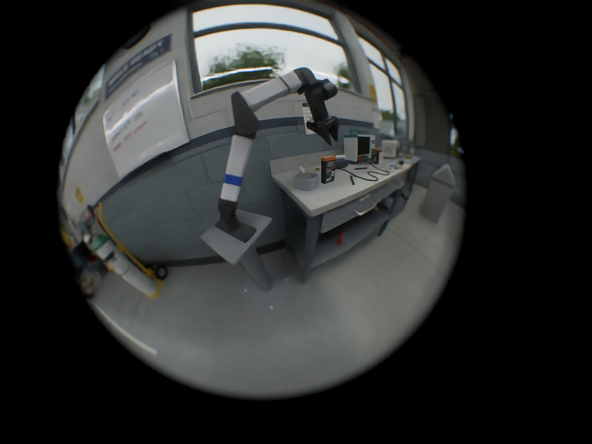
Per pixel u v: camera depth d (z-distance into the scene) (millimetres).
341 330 277
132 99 268
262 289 671
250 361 206
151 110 368
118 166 420
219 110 502
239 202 775
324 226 371
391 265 470
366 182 357
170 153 536
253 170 697
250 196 771
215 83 3291
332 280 641
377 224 644
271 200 815
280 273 831
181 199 678
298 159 690
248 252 427
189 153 569
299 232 873
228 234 385
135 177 515
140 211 628
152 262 908
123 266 407
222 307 597
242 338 367
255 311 561
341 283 587
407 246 486
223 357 217
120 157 403
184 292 696
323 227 373
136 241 737
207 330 400
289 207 875
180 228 774
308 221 395
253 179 723
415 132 805
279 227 949
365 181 367
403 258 434
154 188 594
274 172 699
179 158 565
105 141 291
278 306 568
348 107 588
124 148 394
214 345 295
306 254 485
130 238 701
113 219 560
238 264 1005
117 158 394
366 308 323
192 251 905
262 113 553
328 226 377
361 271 592
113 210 531
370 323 213
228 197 319
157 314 401
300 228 912
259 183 743
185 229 786
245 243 332
